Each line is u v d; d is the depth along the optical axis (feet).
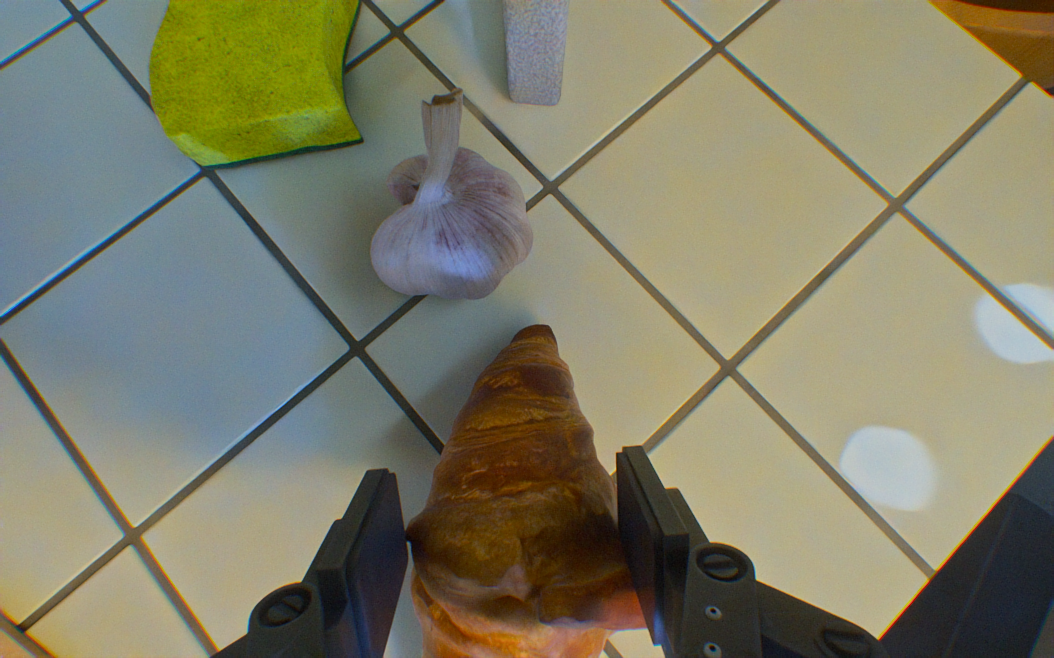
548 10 0.527
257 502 0.582
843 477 0.593
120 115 0.686
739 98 0.697
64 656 0.547
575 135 0.683
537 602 0.400
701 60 0.713
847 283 0.642
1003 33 0.884
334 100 0.593
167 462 0.590
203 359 0.616
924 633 1.214
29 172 0.668
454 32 0.716
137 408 0.603
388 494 0.421
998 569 1.176
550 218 0.657
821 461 0.598
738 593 0.290
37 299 0.631
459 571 0.405
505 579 0.403
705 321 0.630
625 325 0.628
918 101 0.697
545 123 0.686
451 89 0.701
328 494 0.584
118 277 0.637
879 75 0.706
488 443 0.464
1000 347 0.625
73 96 0.692
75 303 0.630
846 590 0.566
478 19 0.721
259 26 0.615
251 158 0.650
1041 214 0.661
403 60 0.707
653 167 0.675
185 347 0.619
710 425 0.603
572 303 0.633
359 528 0.364
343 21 0.665
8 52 0.707
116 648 0.549
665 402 0.608
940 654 1.149
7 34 0.713
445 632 0.427
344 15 0.665
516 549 0.409
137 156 0.673
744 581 0.299
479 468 0.454
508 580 0.403
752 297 0.637
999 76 0.706
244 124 0.590
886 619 0.559
